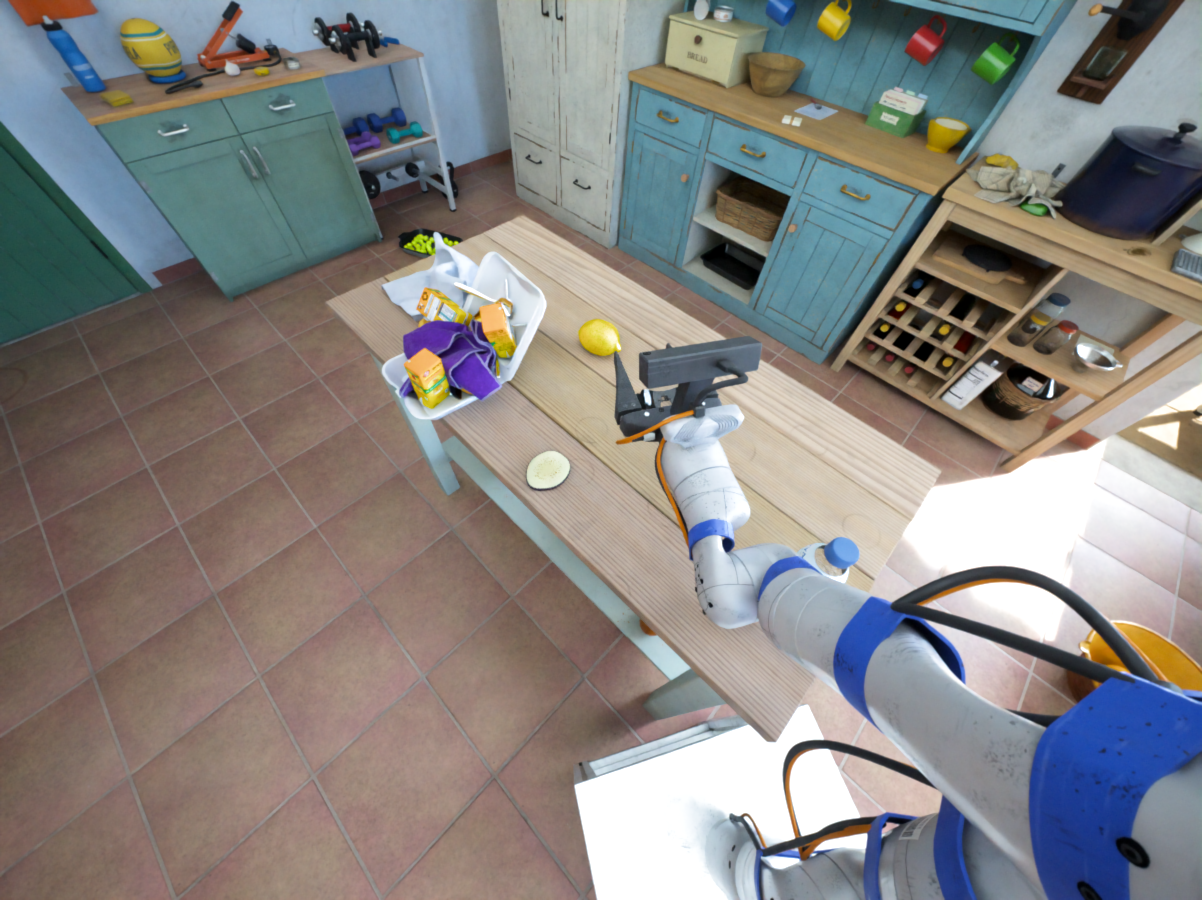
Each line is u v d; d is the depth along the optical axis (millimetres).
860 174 1628
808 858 427
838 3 1698
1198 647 1501
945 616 214
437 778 1199
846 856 408
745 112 1780
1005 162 1568
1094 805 132
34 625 1359
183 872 1063
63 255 2002
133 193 2045
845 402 2085
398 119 2552
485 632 1421
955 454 1939
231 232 2089
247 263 2214
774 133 1734
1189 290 1232
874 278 1803
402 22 2381
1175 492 1881
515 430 823
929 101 1680
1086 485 1878
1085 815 134
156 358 2028
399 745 1237
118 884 1044
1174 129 1337
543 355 940
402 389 816
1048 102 1487
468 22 2606
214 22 1904
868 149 1628
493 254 836
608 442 817
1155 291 1296
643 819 653
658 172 2231
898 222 1632
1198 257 1282
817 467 808
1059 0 1196
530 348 950
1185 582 1640
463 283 961
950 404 1956
